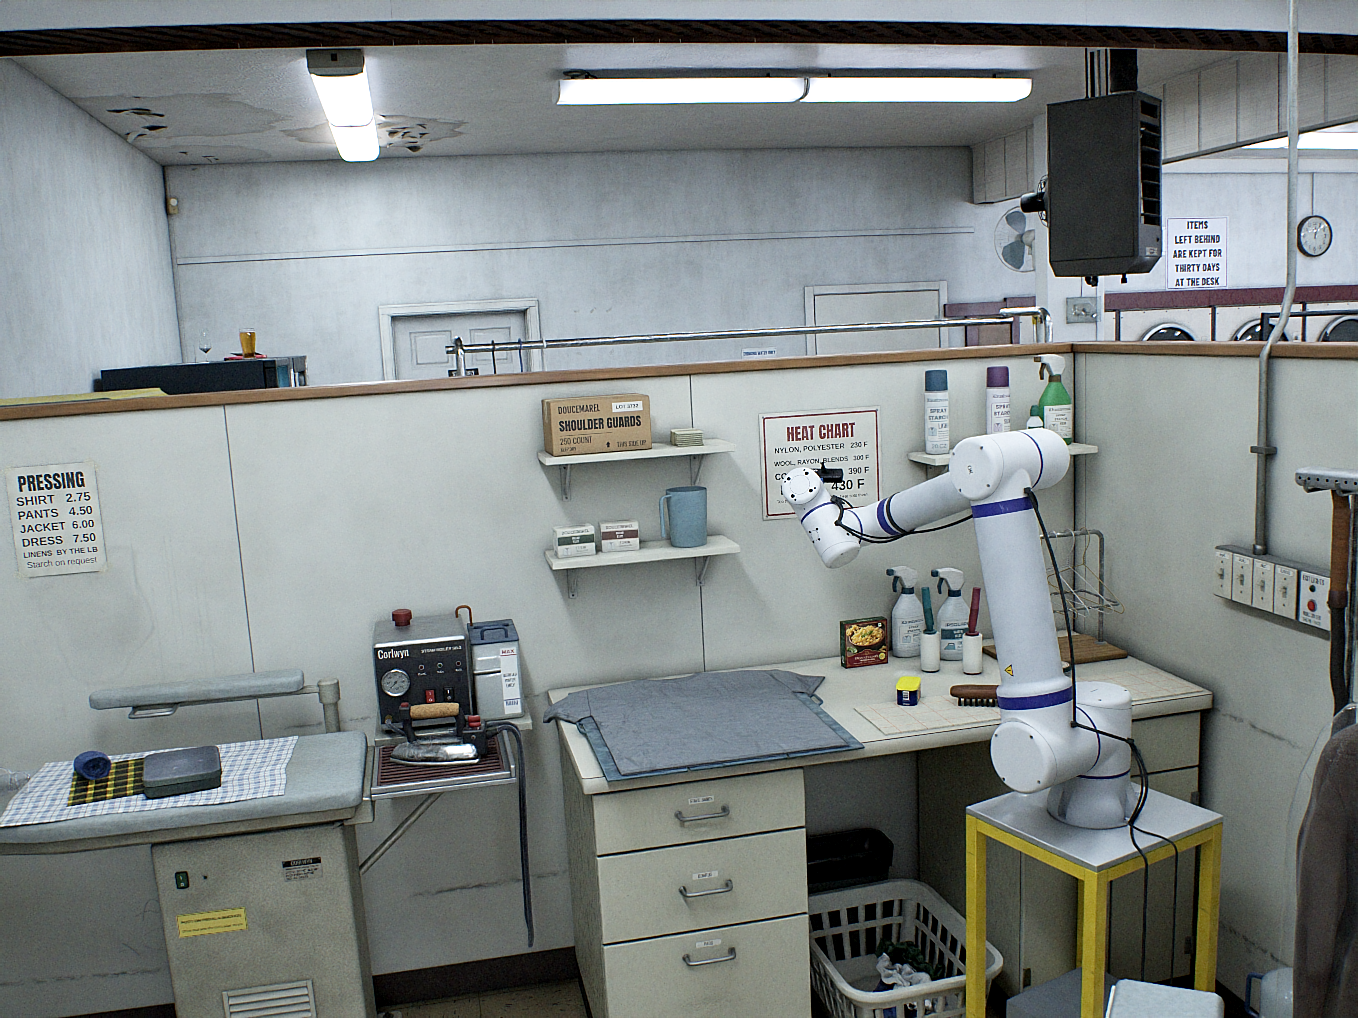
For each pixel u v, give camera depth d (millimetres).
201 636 3065
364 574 3132
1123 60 5250
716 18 3908
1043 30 4331
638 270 8202
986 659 3343
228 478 3022
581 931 3148
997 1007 3120
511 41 4086
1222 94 5887
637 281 8212
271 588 3086
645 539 3283
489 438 3151
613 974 2719
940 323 3790
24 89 4690
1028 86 5961
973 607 3189
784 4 3949
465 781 2623
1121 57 5251
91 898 3100
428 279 7909
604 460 3034
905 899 3359
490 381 3117
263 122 6260
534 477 3192
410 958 3316
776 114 6940
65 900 3086
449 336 8090
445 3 3718
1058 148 5382
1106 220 5298
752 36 4247
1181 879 3026
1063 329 7489
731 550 3142
